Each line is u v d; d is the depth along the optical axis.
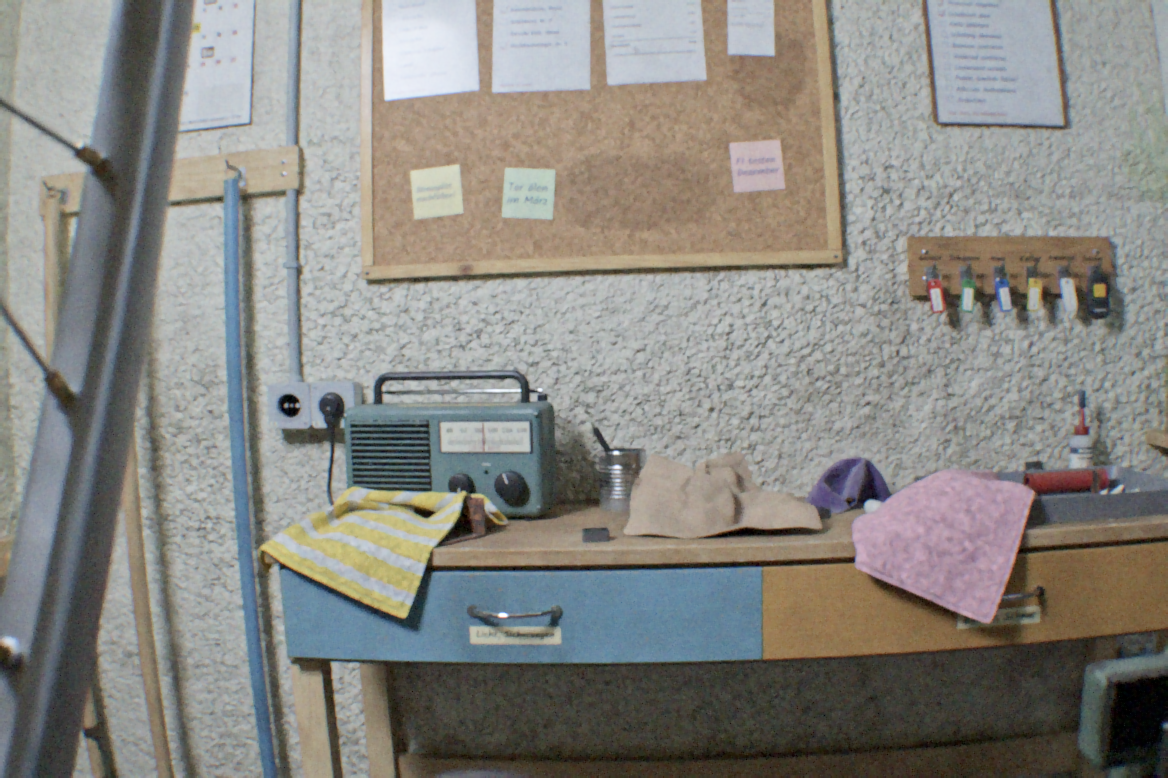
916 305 1.693
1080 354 1.673
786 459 1.716
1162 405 1.665
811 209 1.683
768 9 1.672
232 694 1.804
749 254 1.688
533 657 1.373
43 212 1.772
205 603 1.800
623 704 1.754
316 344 1.766
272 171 1.735
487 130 1.715
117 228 0.241
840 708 1.727
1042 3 1.641
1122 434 1.672
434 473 1.591
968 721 1.712
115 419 0.231
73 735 0.199
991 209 1.675
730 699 1.741
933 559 1.307
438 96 1.719
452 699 1.774
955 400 1.692
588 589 1.364
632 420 1.733
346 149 1.749
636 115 1.697
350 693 1.789
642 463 1.647
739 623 1.351
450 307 1.747
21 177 1.798
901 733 1.722
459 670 1.771
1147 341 1.663
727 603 1.352
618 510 1.637
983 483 1.357
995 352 1.685
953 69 1.659
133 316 0.241
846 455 1.710
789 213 1.686
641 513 1.445
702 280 1.716
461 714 1.774
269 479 1.782
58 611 0.203
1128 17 1.639
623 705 1.754
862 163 1.688
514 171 1.714
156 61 0.253
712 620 1.354
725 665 1.739
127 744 1.829
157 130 0.252
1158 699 0.293
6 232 1.798
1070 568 1.316
